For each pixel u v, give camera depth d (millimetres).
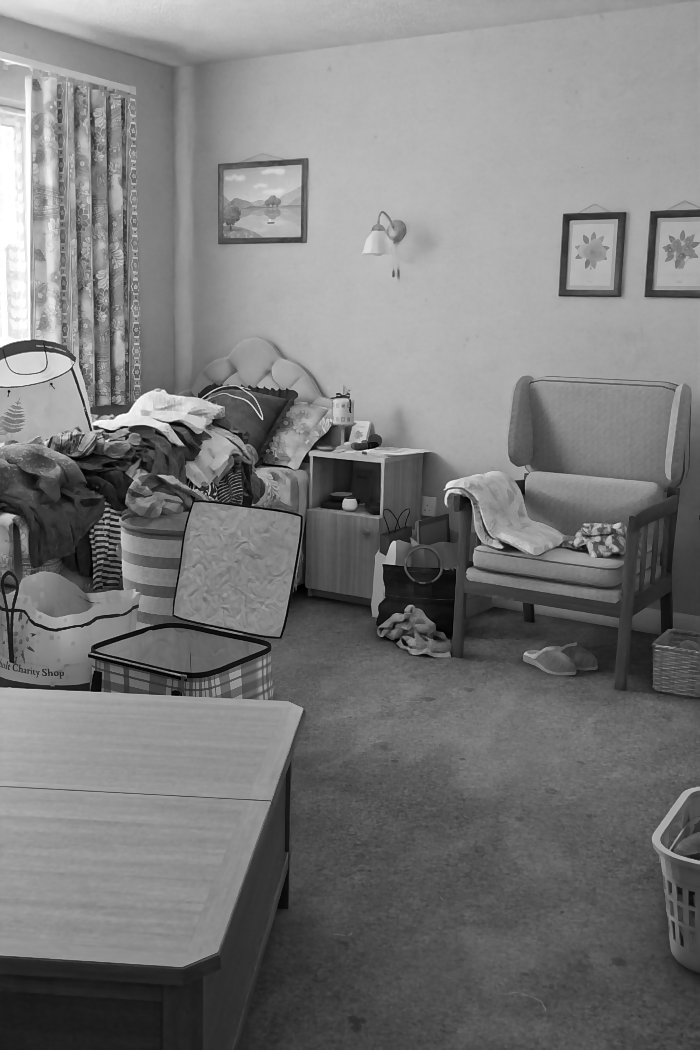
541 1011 2044
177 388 5762
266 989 2090
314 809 2860
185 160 5530
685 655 3768
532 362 4706
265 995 2072
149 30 4784
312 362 5296
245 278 5436
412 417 5049
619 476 4325
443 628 4401
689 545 4459
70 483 3714
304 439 5047
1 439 4124
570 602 3921
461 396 4904
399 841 2696
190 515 3016
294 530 2839
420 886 2484
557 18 4444
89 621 2843
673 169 4291
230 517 2950
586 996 2093
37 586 3103
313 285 5233
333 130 5061
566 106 4478
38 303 4838
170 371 5738
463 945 2253
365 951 2224
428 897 2437
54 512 3657
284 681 3862
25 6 4457
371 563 4802
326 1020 2002
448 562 4671
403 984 2116
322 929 2300
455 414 4932
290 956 2200
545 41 4487
